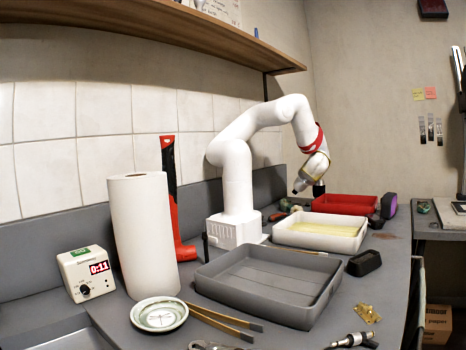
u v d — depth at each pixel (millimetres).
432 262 1236
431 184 1233
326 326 319
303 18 1538
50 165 436
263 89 1097
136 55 597
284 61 921
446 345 807
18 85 358
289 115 741
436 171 1205
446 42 1012
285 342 298
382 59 1321
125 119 584
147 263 402
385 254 517
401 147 1339
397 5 1158
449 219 812
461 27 906
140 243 396
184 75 737
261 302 355
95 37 494
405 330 419
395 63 1273
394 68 1284
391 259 486
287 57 891
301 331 318
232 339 315
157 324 337
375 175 1467
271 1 1173
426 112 1203
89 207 499
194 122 772
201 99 792
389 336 258
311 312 311
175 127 714
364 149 1495
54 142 442
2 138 342
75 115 479
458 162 1101
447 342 825
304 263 494
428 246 1258
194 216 758
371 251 494
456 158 1108
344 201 985
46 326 286
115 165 568
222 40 690
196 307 384
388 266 459
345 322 318
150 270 404
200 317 361
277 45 1209
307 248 614
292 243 639
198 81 785
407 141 1310
